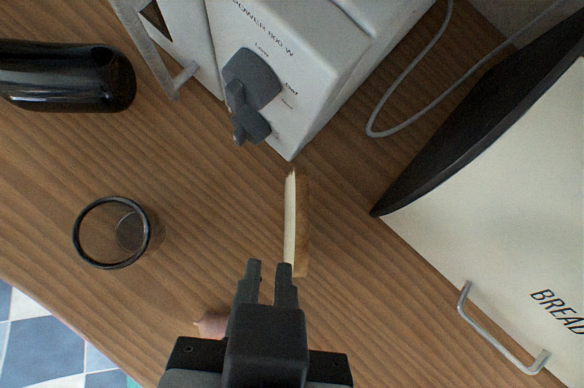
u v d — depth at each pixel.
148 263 0.408
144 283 0.405
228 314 0.415
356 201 0.453
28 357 1.180
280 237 0.433
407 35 0.487
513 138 0.313
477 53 0.501
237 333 0.141
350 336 0.434
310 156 0.449
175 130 0.427
